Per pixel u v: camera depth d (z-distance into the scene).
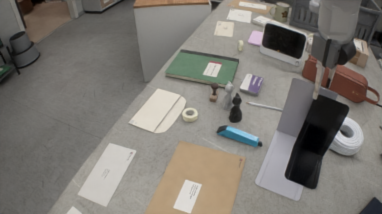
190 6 1.823
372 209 0.567
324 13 0.342
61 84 2.435
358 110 0.895
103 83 2.391
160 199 0.678
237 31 1.408
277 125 0.860
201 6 1.822
